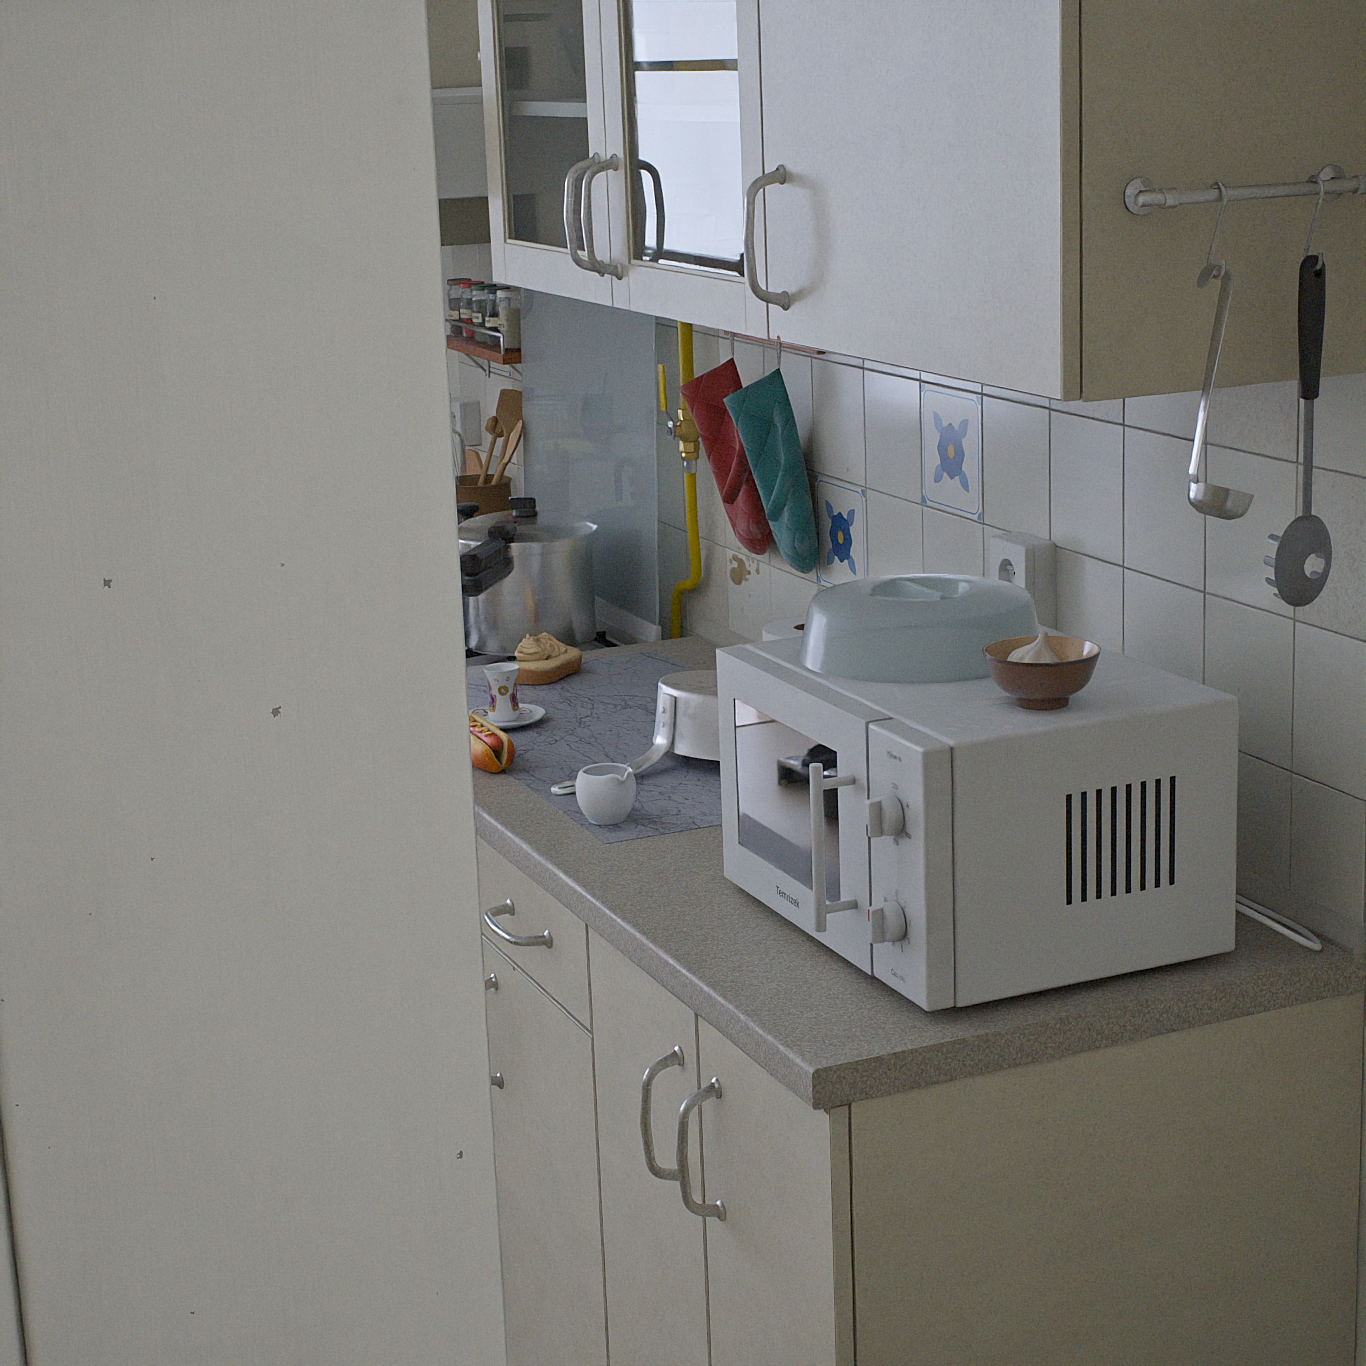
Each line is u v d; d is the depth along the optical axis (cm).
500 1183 322.0
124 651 53.0
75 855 53.2
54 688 52.3
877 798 230.6
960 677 248.7
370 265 54.5
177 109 51.5
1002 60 222.0
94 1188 54.8
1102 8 213.8
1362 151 227.3
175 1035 55.2
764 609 364.9
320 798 56.1
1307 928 251.7
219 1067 55.9
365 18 53.5
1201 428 220.6
